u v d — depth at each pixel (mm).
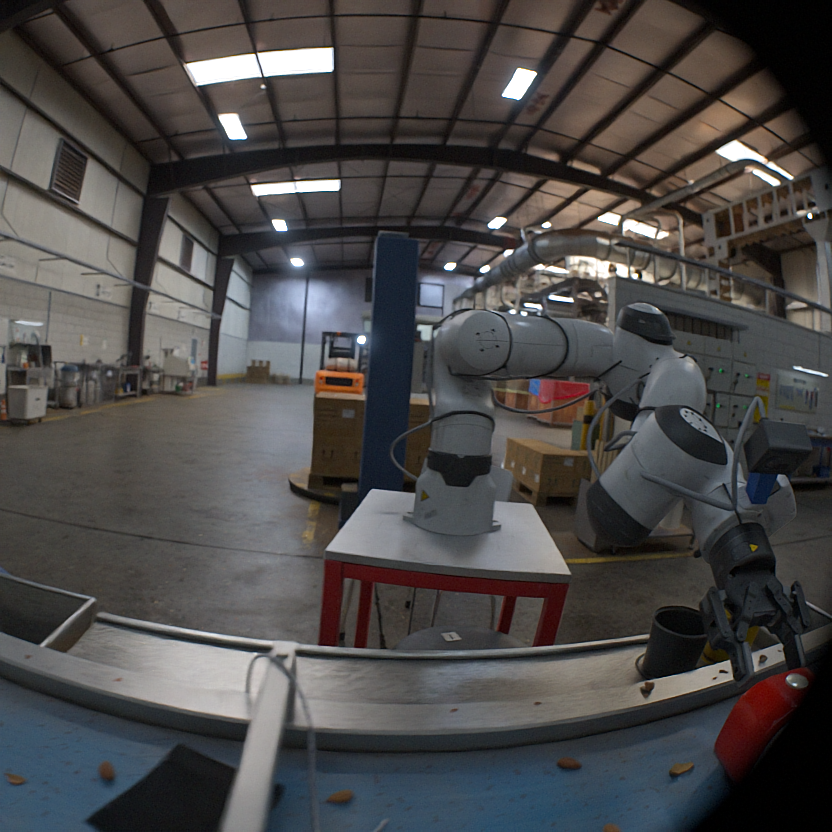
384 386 3663
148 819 226
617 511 477
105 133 10449
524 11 6511
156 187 13675
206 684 453
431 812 269
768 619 292
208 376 23241
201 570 2727
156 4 6336
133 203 12986
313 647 539
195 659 498
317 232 22475
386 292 3608
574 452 4742
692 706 331
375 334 3636
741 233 8488
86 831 211
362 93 10433
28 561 2436
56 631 456
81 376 10326
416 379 3638
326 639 750
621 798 244
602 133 10621
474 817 259
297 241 22552
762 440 319
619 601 2374
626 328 741
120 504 3796
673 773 247
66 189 9309
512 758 324
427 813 268
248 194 17885
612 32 6429
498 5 6538
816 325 10956
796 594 290
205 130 11221
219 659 505
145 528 3316
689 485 426
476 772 311
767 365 5374
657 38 5934
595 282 15704
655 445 439
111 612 2076
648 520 460
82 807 234
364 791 296
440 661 525
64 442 6151
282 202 18791
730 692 328
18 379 8652
